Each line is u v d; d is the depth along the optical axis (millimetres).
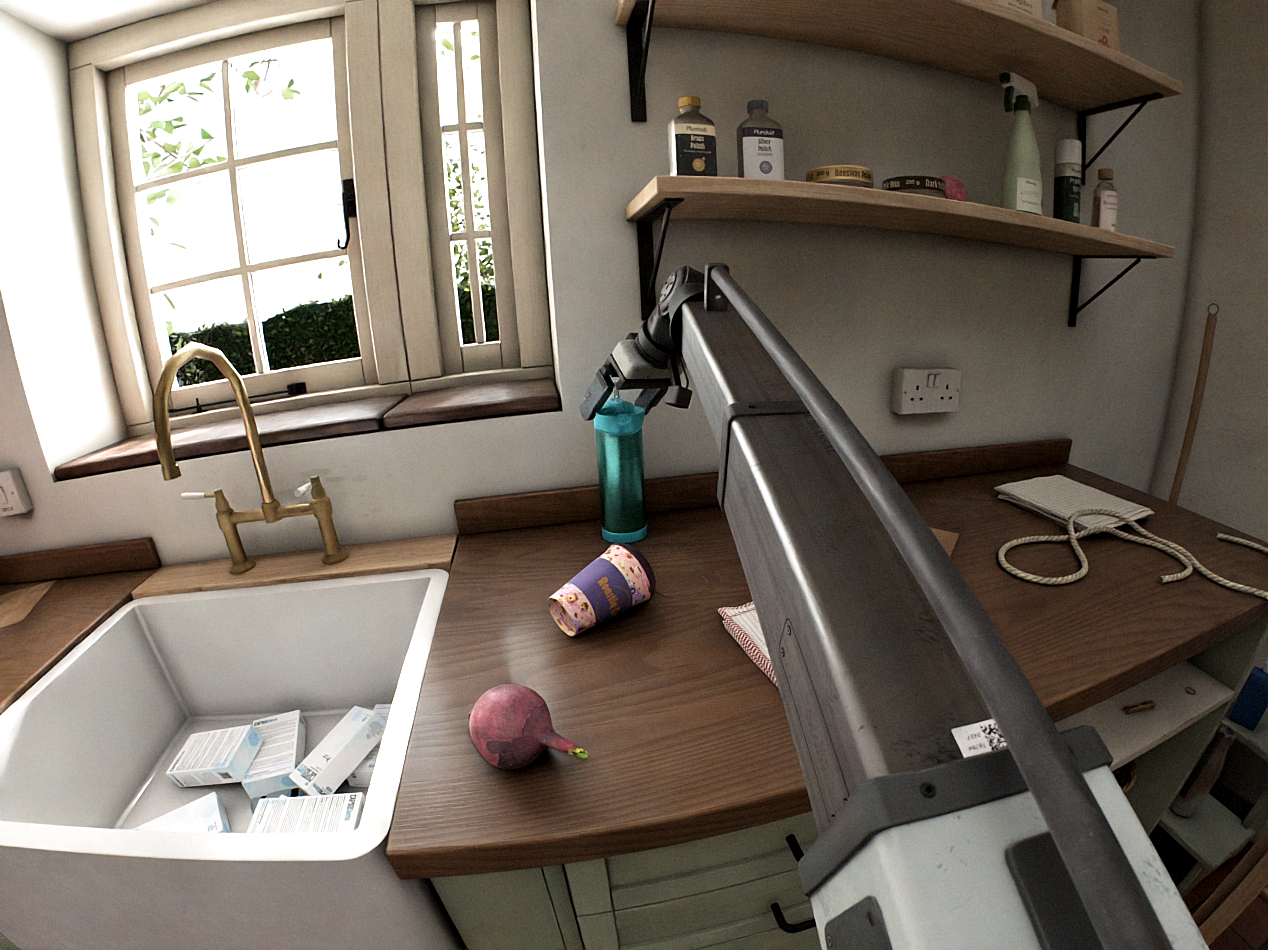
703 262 835
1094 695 452
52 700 507
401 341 1022
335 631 792
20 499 707
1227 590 545
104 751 578
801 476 275
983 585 647
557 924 484
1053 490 896
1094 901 87
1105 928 82
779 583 250
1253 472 929
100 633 626
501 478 903
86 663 583
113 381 909
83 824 502
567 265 801
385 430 847
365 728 695
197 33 710
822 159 801
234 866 332
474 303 1070
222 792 651
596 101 716
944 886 115
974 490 975
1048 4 731
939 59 720
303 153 891
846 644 191
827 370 938
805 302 887
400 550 859
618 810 385
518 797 399
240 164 867
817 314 898
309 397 1022
